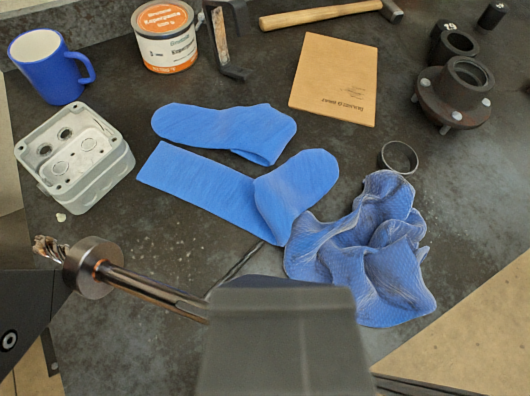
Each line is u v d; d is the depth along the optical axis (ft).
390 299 1.268
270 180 1.384
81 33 1.795
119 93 1.718
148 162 1.494
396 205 1.337
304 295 0.176
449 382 3.720
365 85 1.833
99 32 1.847
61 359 1.112
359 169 1.584
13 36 1.621
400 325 1.252
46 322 0.412
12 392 3.386
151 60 1.704
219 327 0.165
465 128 1.599
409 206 1.323
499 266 1.391
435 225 1.469
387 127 1.722
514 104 1.898
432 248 1.415
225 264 1.329
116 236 1.350
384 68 1.946
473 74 1.625
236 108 1.582
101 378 1.095
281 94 1.778
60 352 1.123
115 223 1.377
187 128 1.596
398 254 1.160
